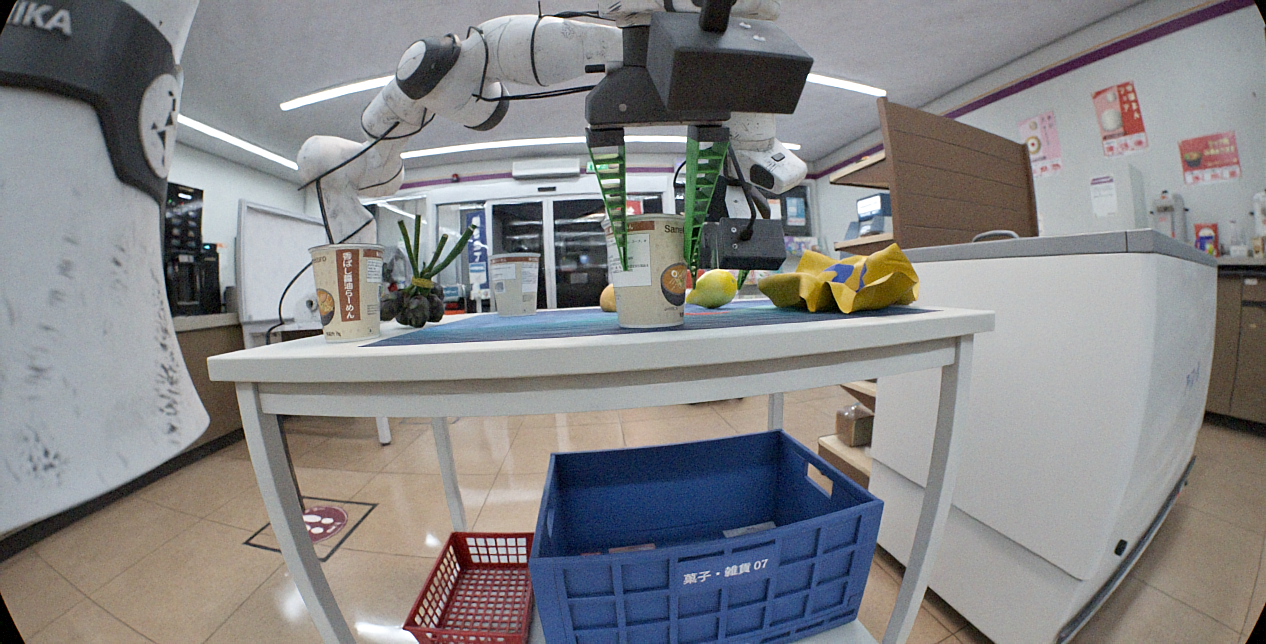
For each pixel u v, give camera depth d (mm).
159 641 310
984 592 486
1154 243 238
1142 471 277
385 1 1649
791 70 144
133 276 58
